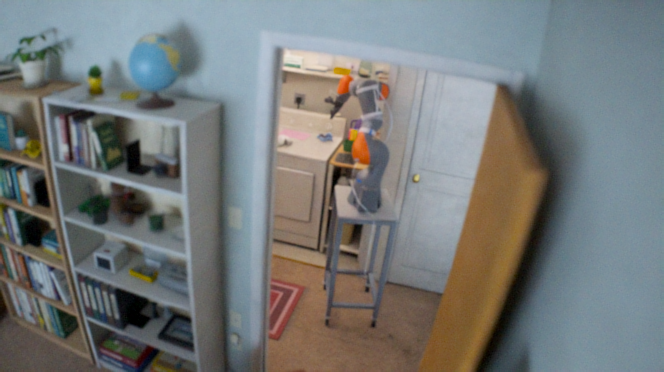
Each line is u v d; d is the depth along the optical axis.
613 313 0.638
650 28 0.653
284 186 3.860
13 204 2.151
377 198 2.964
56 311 2.483
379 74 3.978
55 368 2.438
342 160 3.753
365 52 1.675
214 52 1.841
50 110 1.834
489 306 0.915
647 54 0.661
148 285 2.159
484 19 1.524
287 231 4.070
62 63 2.071
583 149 0.947
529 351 1.016
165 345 2.254
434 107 3.111
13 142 2.078
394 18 1.608
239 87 1.876
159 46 1.652
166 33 1.862
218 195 2.080
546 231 1.121
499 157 1.181
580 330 0.752
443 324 1.632
